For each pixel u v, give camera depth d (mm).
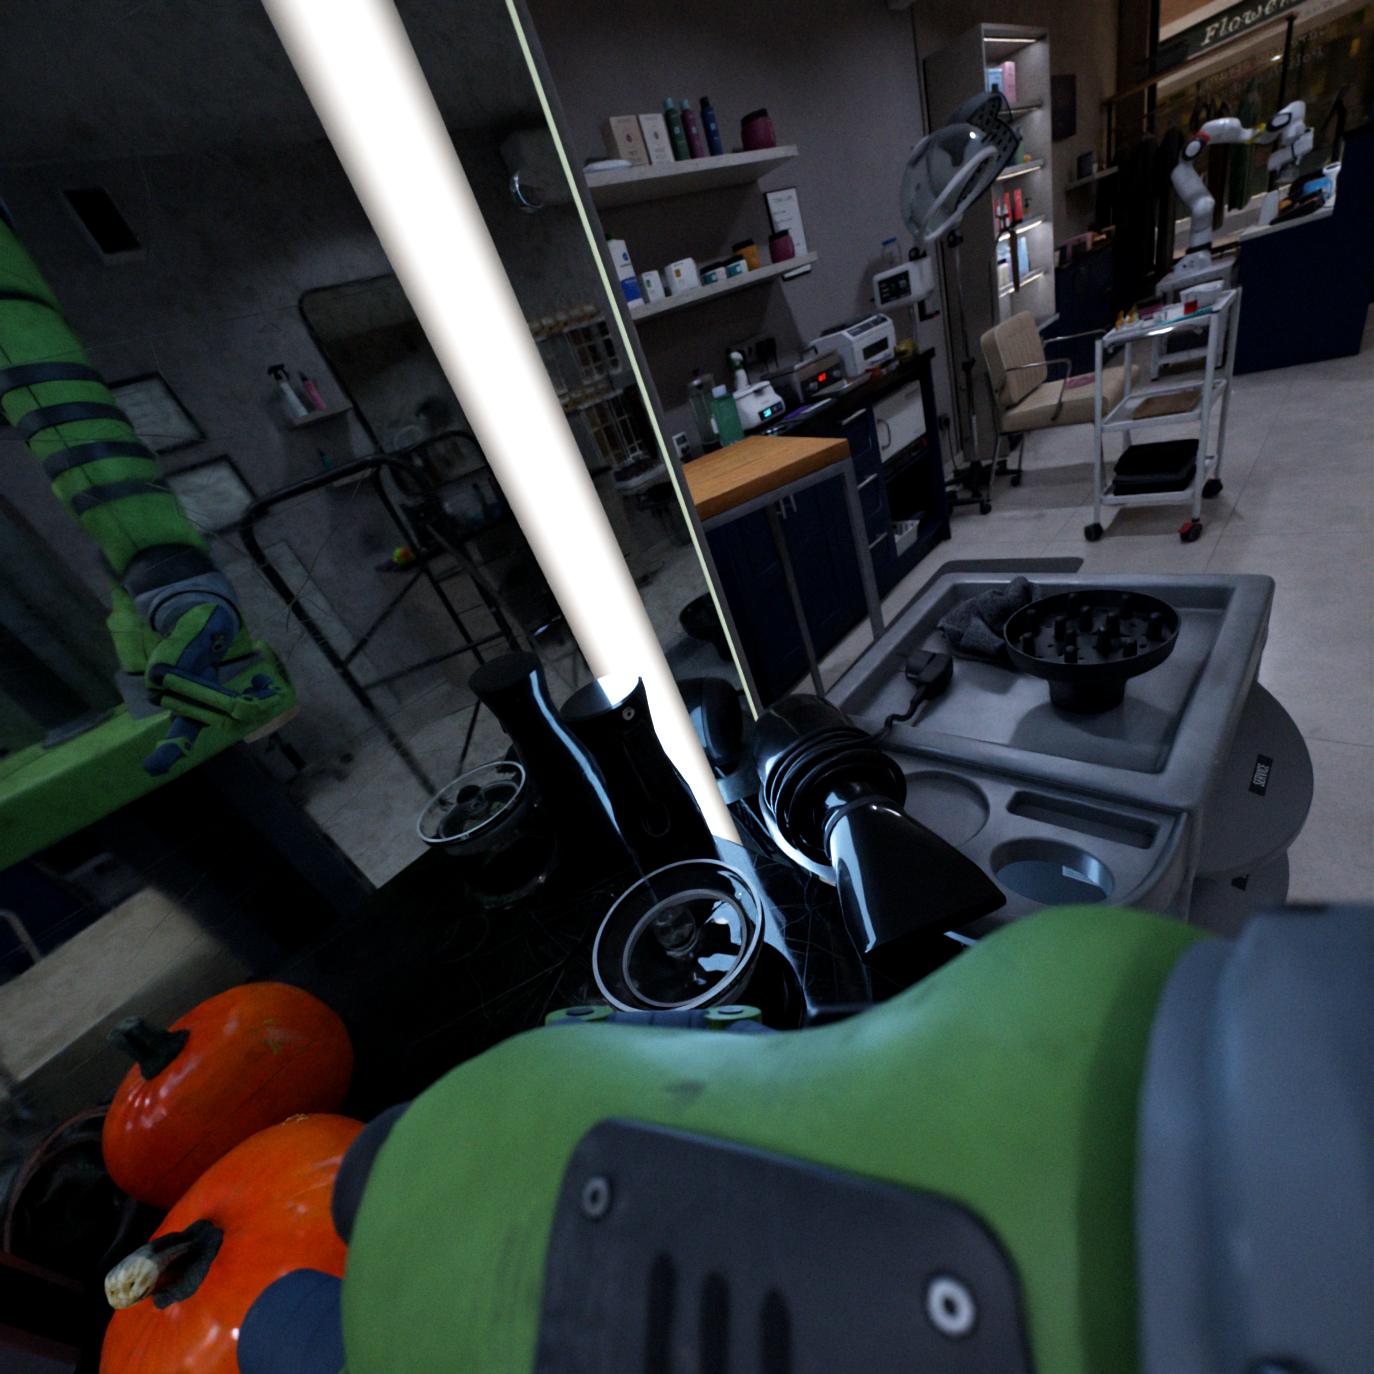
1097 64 4665
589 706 348
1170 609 498
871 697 654
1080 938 52
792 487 1221
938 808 487
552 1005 424
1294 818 486
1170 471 2338
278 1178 263
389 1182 71
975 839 439
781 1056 60
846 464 1240
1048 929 55
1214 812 495
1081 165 4525
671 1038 69
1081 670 477
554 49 1813
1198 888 568
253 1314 113
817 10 2534
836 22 2623
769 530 2106
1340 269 3291
